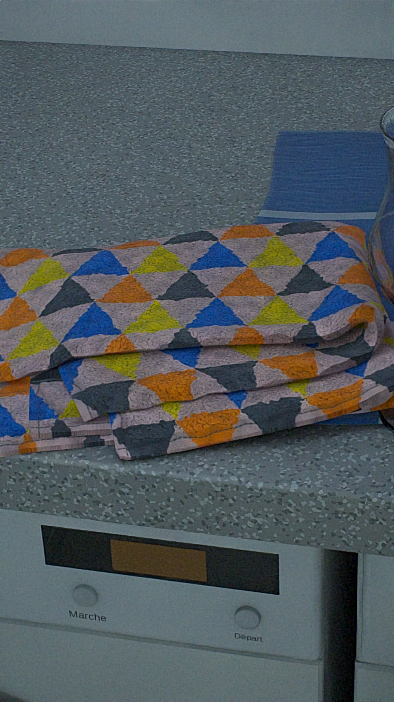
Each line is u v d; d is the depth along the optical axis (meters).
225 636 0.946
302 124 1.196
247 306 0.890
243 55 1.329
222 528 0.820
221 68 1.305
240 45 1.339
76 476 0.826
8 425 0.841
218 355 0.860
